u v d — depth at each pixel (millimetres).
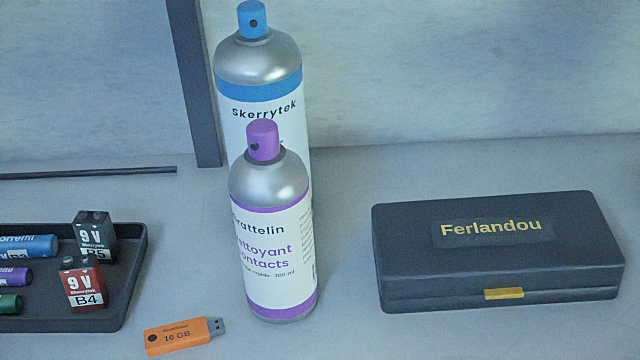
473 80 706
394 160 723
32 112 727
